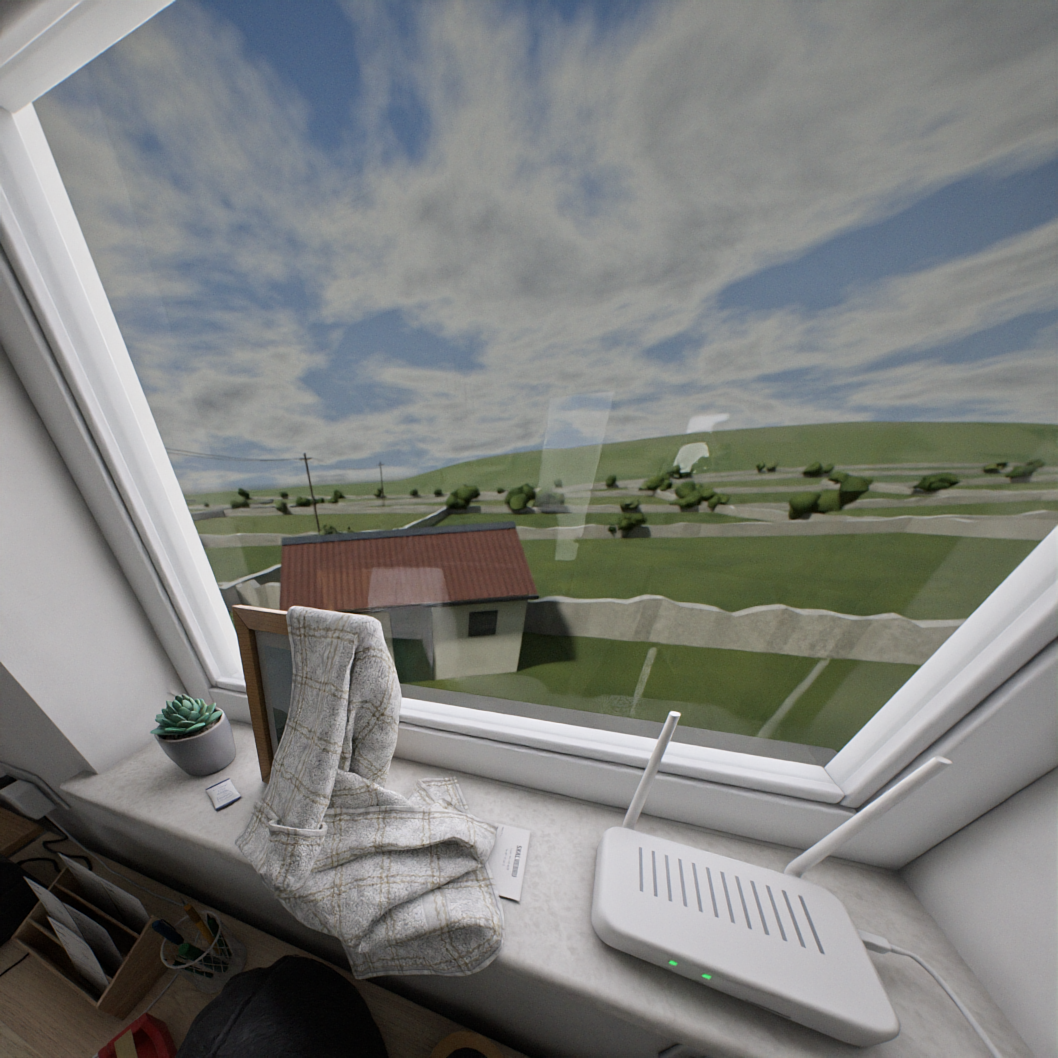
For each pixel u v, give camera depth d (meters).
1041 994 0.216
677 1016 0.237
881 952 0.248
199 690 0.546
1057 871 0.220
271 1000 0.311
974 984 0.243
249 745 0.506
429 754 0.440
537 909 0.299
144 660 0.495
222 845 0.369
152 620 0.485
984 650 0.223
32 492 0.362
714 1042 0.227
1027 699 0.215
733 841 0.341
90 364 0.345
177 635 0.485
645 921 0.258
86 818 0.660
